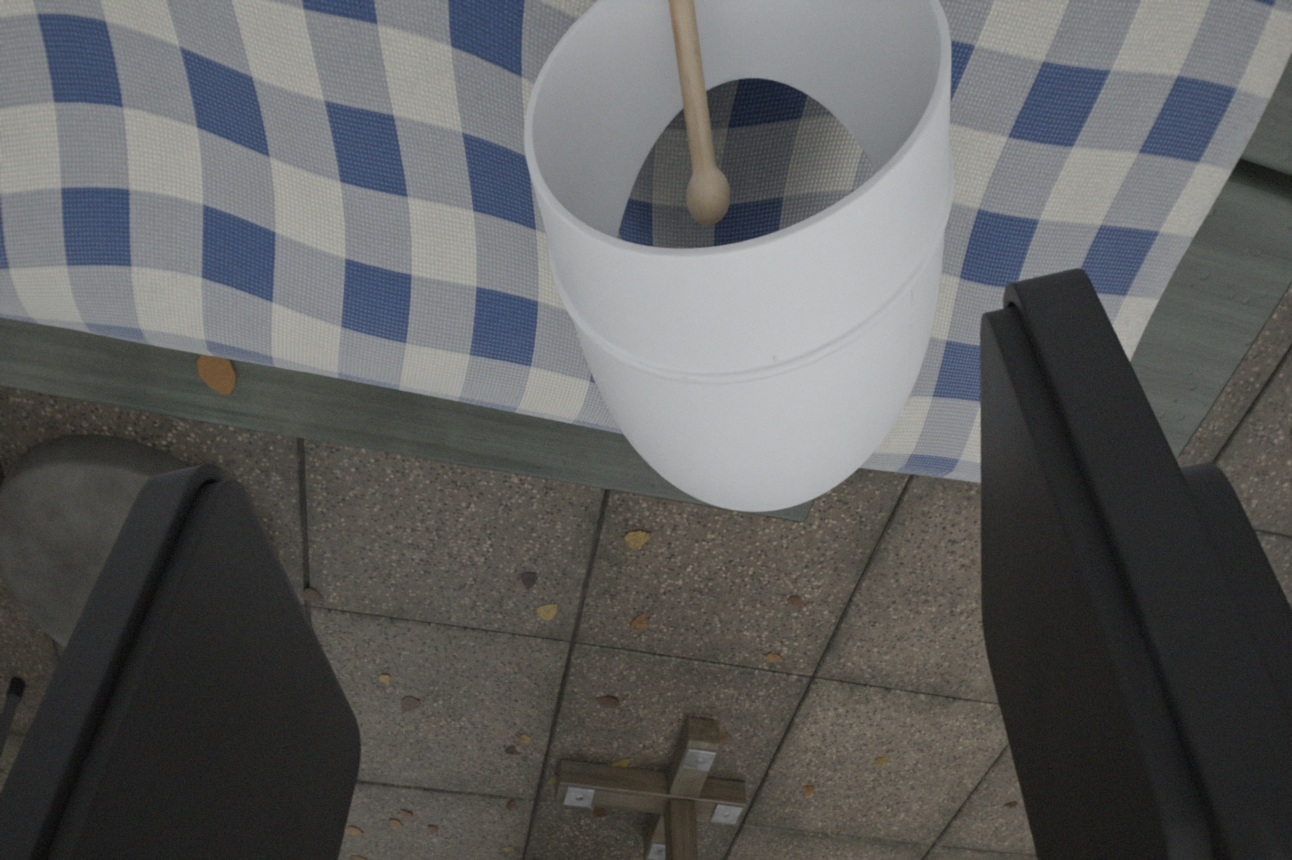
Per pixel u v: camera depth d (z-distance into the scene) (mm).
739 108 339
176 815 70
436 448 878
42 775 62
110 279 363
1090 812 58
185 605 74
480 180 354
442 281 376
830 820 2284
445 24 320
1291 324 1412
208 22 317
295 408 846
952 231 370
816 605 1794
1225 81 335
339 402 843
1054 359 64
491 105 337
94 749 64
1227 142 349
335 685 95
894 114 256
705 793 2132
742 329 201
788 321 200
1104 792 54
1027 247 374
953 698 1992
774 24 266
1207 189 361
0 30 315
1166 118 344
